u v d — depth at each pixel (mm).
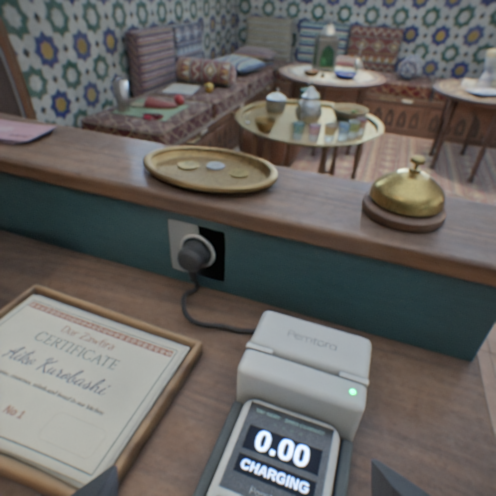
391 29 3588
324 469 294
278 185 478
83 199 505
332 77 2781
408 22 3609
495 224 423
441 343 434
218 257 480
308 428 321
